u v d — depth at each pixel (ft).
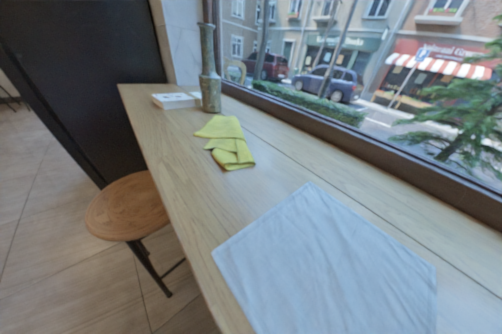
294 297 0.431
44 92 1.918
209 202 0.669
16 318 1.687
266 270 0.480
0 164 3.616
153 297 2.185
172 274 2.467
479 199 0.810
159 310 2.080
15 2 1.407
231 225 0.595
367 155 1.220
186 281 2.422
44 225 2.684
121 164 3.128
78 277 2.191
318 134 1.497
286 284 0.455
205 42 1.240
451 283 0.516
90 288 2.119
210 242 0.528
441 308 0.447
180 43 2.235
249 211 0.662
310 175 0.956
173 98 1.585
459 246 0.661
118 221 1.290
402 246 0.621
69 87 2.061
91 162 2.768
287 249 0.546
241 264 0.484
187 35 2.236
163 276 1.926
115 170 3.108
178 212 0.604
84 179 3.736
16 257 2.198
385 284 0.490
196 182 0.756
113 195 1.494
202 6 2.153
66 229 2.712
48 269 2.182
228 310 0.388
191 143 1.053
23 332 1.612
